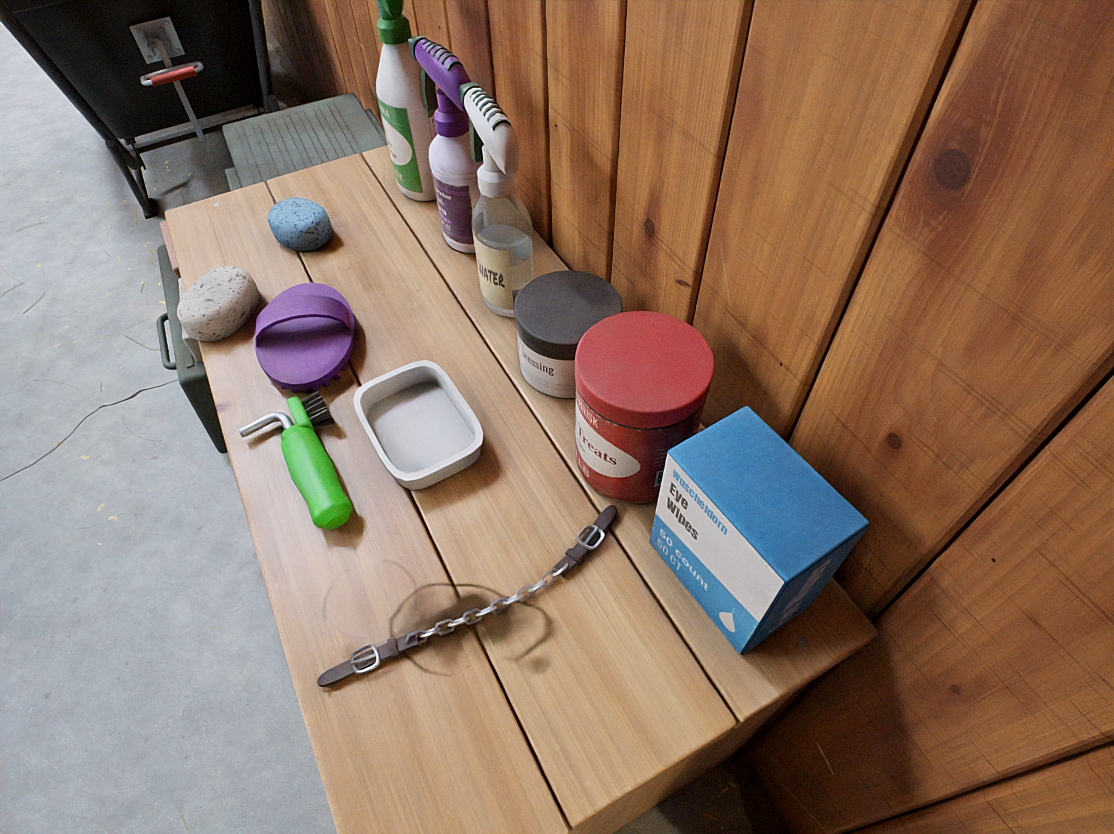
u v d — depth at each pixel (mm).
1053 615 344
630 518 547
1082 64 237
